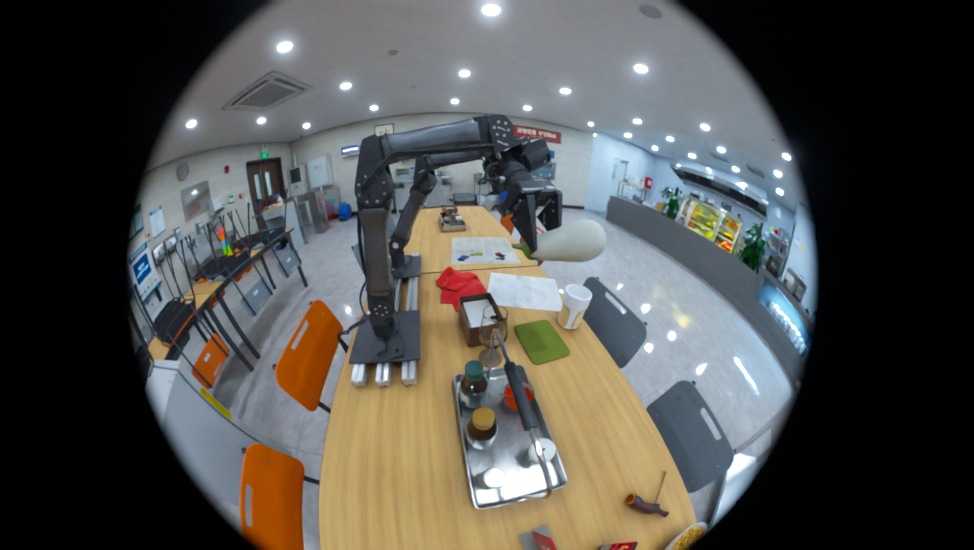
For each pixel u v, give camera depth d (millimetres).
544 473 146
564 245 323
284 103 1389
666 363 1142
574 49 994
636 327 525
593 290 738
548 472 145
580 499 195
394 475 251
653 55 532
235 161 1786
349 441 292
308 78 1103
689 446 206
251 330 1321
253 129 1564
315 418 847
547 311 667
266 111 1259
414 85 2237
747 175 1323
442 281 789
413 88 2341
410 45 1108
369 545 107
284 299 1812
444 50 1292
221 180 1557
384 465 265
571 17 532
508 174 352
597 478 224
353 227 4039
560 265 2564
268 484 126
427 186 628
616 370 444
